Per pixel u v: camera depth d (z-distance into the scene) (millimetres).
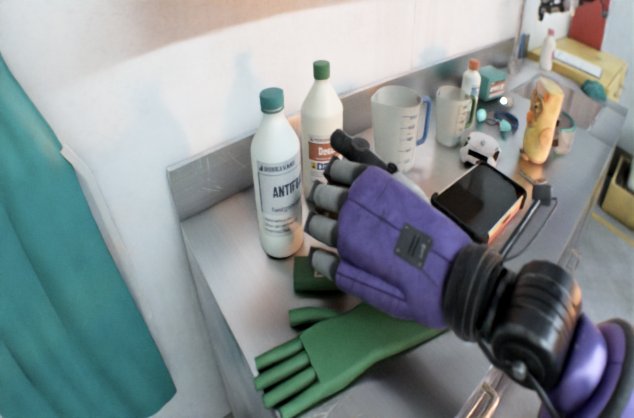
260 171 551
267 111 527
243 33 665
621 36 2132
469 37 1194
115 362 672
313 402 431
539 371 280
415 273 389
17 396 532
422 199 419
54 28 441
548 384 281
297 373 474
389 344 480
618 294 1644
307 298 568
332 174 510
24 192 448
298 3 716
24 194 449
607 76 1430
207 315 761
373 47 906
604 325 300
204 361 933
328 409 436
